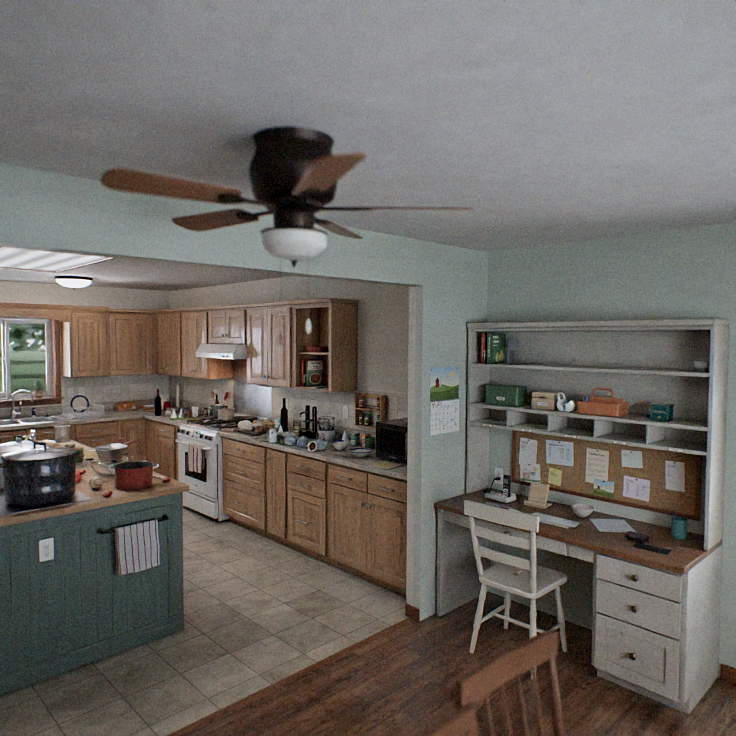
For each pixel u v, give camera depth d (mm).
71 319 6647
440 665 3276
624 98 1494
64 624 3181
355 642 3519
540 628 3701
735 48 1235
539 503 3701
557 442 3804
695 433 3217
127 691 3021
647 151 1912
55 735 2684
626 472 3490
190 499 6048
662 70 1337
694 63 1303
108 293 7215
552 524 3365
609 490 3566
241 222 2024
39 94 1487
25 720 2788
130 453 6892
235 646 3467
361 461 4344
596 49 1242
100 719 2798
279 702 2936
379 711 2869
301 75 1372
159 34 1190
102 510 3292
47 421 6304
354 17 1123
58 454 3190
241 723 2774
